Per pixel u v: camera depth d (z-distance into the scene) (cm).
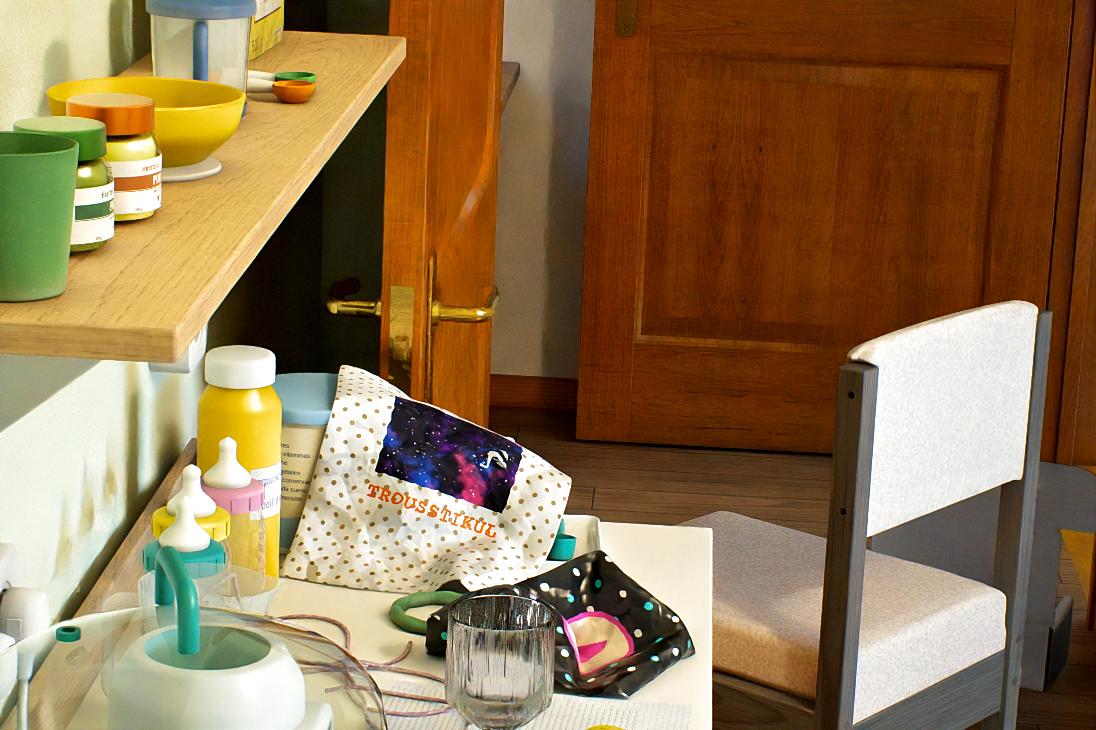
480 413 355.2
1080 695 464.3
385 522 246.9
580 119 606.0
